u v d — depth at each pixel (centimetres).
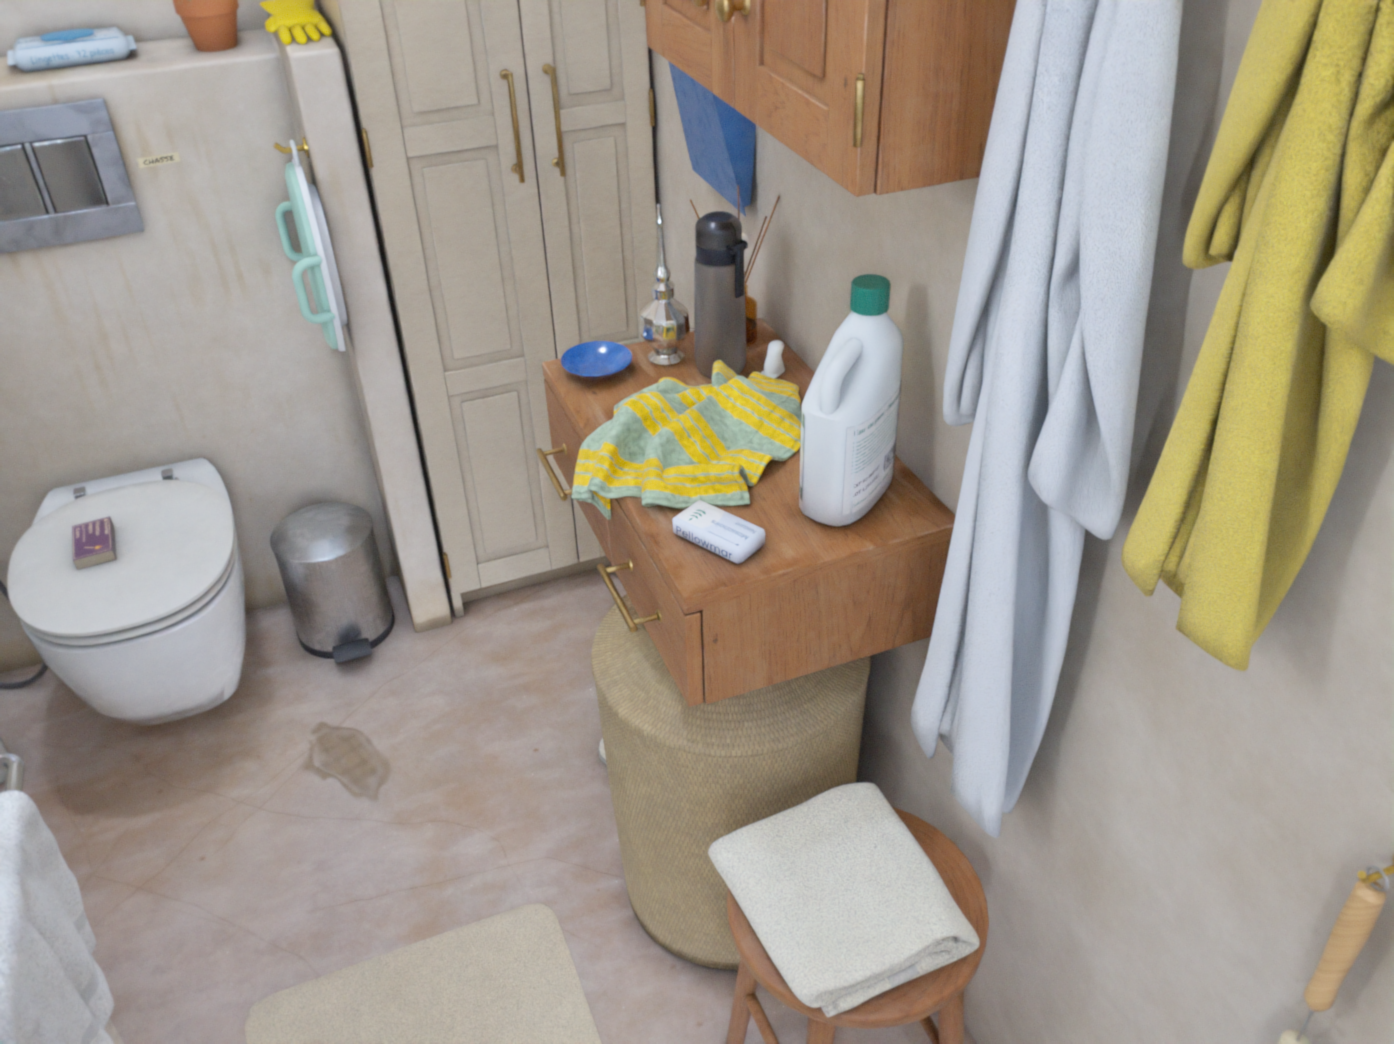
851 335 135.5
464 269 214.9
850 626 145.8
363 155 205.3
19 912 106.6
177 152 207.2
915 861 145.1
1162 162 91.3
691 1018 182.6
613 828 212.4
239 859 208.8
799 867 145.3
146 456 235.1
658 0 149.9
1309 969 104.4
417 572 247.4
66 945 116.2
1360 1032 100.3
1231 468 85.5
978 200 108.6
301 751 229.2
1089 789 131.0
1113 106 89.6
